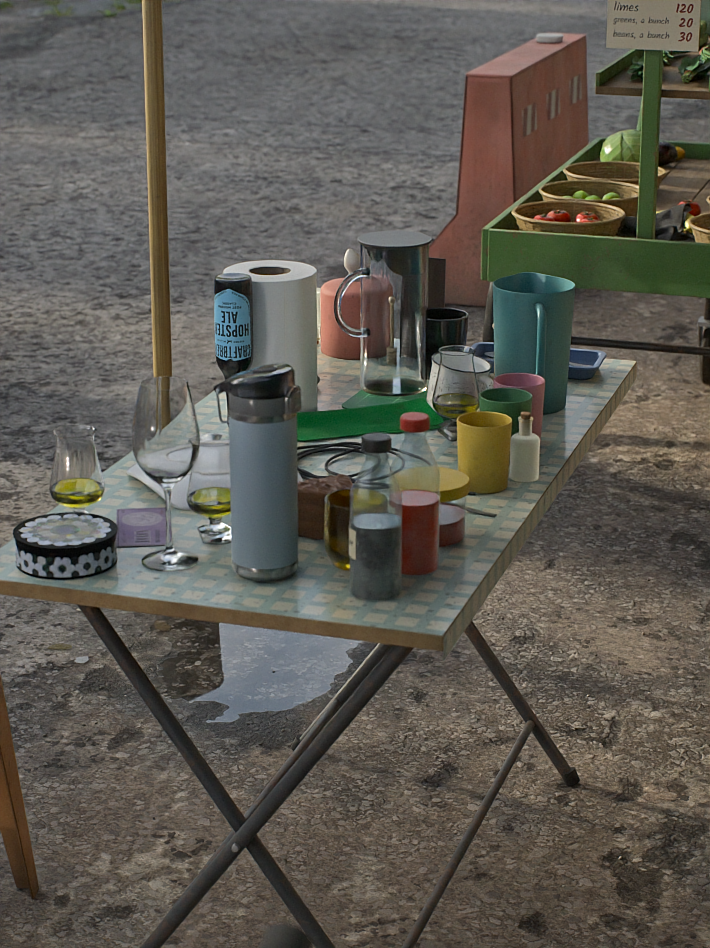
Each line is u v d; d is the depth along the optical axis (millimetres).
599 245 4545
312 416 3039
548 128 6927
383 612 2354
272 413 2370
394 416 3060
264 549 2420
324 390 3209
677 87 4481
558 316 3036
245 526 2417
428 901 2916
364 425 3023
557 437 2979
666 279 4521
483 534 2597
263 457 2384
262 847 2631
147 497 2731
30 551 2449
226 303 2942
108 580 2448
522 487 2769
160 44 3954
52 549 2435
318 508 2563
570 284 3090
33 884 3138
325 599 2392
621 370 3317
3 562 2505
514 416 2825
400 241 3114
